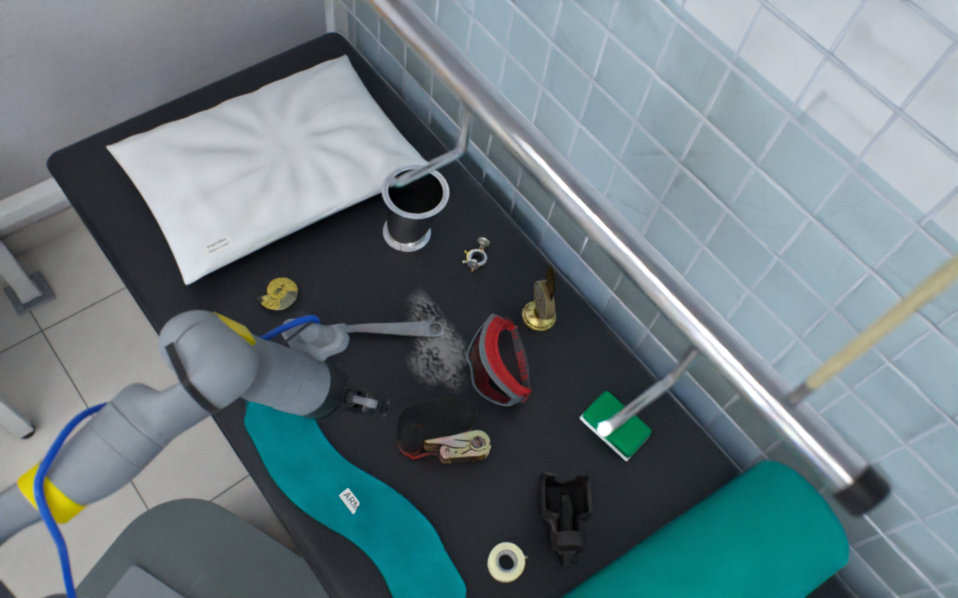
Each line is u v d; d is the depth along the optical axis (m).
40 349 1.894
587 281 1.721
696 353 0.502
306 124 1.488
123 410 0.750
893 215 1.009
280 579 1.422
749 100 1.099
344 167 1.452
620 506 1.287
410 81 1.913
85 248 2.037
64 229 2.038
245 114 1.471
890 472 1.261
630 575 1.159
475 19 1.423
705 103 1.169
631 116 1.213
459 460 1.275
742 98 1.108
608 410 1.335
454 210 1.534
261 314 1.383
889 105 0.857
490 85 0.551
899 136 0.946
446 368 1.368
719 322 0.476
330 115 1.502
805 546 1.189
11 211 1.705
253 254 1.440
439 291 1.444
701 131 1.205
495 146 1.741
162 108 1.581
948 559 1.258
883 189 1.001
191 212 1.367
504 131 0.538
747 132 1.132
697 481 1.320
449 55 0.560
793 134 1.069
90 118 1.842
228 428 1.283
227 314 1.376
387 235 1.484
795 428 0.451
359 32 2.002
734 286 1.331
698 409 1.625
